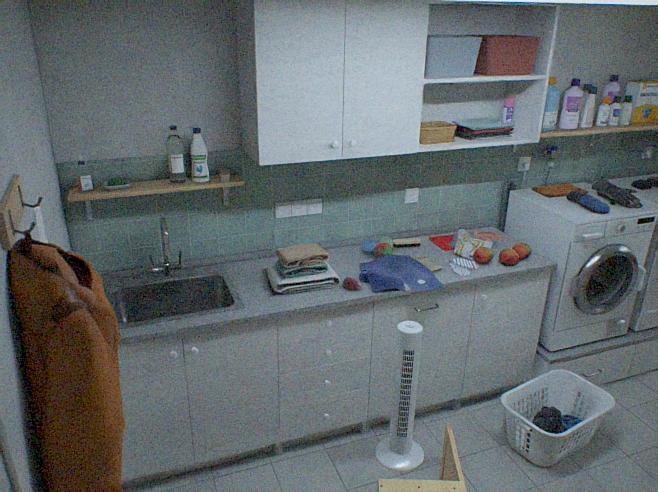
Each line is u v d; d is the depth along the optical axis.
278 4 2.379
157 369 2.549
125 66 2.581
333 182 3.164
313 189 3.137
